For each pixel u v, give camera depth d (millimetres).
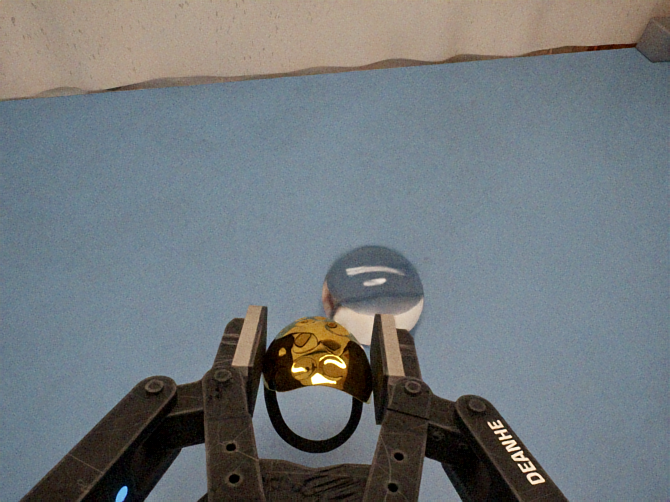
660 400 307
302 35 506
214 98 495
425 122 481
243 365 153
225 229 384
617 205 417
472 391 306
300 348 175
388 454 120
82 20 446
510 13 530
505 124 484
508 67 552
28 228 378
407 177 430
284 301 343
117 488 121
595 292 358
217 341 322
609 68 559
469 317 340
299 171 430
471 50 565
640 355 326
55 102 481
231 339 170
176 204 399
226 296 344
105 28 458
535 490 120
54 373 304
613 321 342
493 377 312
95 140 447
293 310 339
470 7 525
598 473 277
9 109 471
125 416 130
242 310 338
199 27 480
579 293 357
